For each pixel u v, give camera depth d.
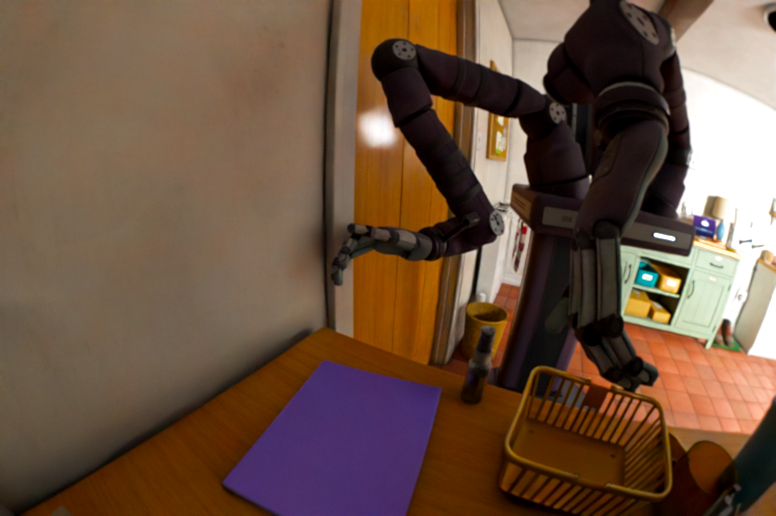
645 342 1.636
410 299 1.133
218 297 0.348
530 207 0.572
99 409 0.205
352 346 0.470
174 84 0.232
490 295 1.754
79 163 0.169
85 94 0.153
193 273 0.310
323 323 0.561
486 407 0.346
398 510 0.210
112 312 0.224
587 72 0.179
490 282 1.733
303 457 0.260
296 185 0.431
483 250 1.704
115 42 0.157
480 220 0.518
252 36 0.291
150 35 0.185
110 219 0.211
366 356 0.447
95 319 0.207
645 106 0.137
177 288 0.294
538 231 0.565
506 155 2.106
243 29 0.276
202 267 0.320
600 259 0.151
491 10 1.282
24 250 0.132
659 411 0.205
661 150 0.132
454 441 0.298
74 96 0.143
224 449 0.260
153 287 0.266
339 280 0.459
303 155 0.429
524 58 2.005
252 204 0.369
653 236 0.487
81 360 0.191
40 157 0.131
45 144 0.133
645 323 1.699
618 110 0.152
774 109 0.742
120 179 0.212
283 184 0.409
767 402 0.664
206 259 0.324
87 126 0.166
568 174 0.552
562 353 0.927
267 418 0.315
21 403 0.117
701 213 1.552
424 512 0.215
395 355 0.452
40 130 0.124
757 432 0.104
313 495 0.219
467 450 0.284
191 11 0.210
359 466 0.256
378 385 0.374
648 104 0.136
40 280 0.150
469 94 0.515
